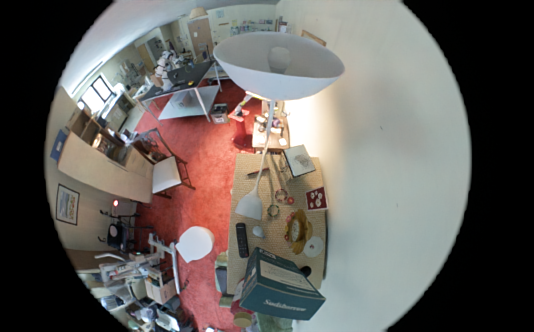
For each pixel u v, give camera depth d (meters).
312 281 0.371
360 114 0.334
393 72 0.141
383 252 0.157
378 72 0.198
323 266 0.405
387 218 0.191
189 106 2.299
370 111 0.281
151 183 1.638
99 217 0.644
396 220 0.157
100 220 0.646
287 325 0.315
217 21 2.451
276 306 0.141
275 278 0.222
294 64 0.305
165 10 0.558
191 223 1.542
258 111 2.494
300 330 0.242
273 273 0.250
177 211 1.603
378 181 0.255
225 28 2.779
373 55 0.186
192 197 1.718
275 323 0.379
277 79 0.154
